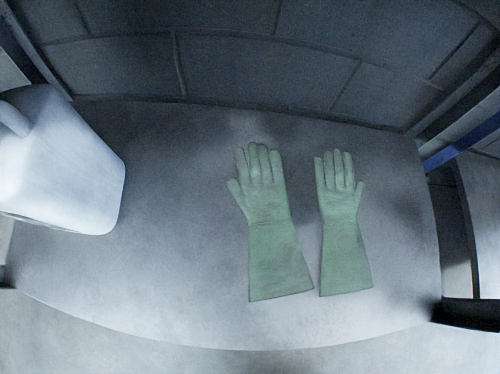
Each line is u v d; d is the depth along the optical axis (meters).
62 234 0.344
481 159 0.619
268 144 0.501
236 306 0.349
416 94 0.453
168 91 0.513
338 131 0.547
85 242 0.350
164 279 0.351
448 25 0.266
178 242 0.385
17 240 0.308
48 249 0.323
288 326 0.342
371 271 0.403
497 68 0.280
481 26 0.237
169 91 0.513
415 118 0.540
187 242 0.388
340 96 0.504
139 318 0.311
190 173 0.447
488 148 0.620
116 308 0.309
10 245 0.298
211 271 0.371
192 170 0.450
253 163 0.460
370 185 0.491
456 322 0.299
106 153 0.339
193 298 0.345
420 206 0.486
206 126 0.500
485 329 0.213
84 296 0.304
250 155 0.470
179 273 0.361
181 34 0.360
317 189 0.467
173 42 0.380
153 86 0.494
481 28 0.240
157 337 0.301
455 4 0.224
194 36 0.365
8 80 0.385
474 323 0.258
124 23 0.320
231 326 0.332
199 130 0.494
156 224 0.392
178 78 0.472
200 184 0.440
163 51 0.396
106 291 0.319
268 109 0.573
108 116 0.479
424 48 0.329
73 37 0.327
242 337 0.325
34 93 0.179
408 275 0.405
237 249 0.395
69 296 0.295
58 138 0.209
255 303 0.356
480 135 0.477
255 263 0.377
